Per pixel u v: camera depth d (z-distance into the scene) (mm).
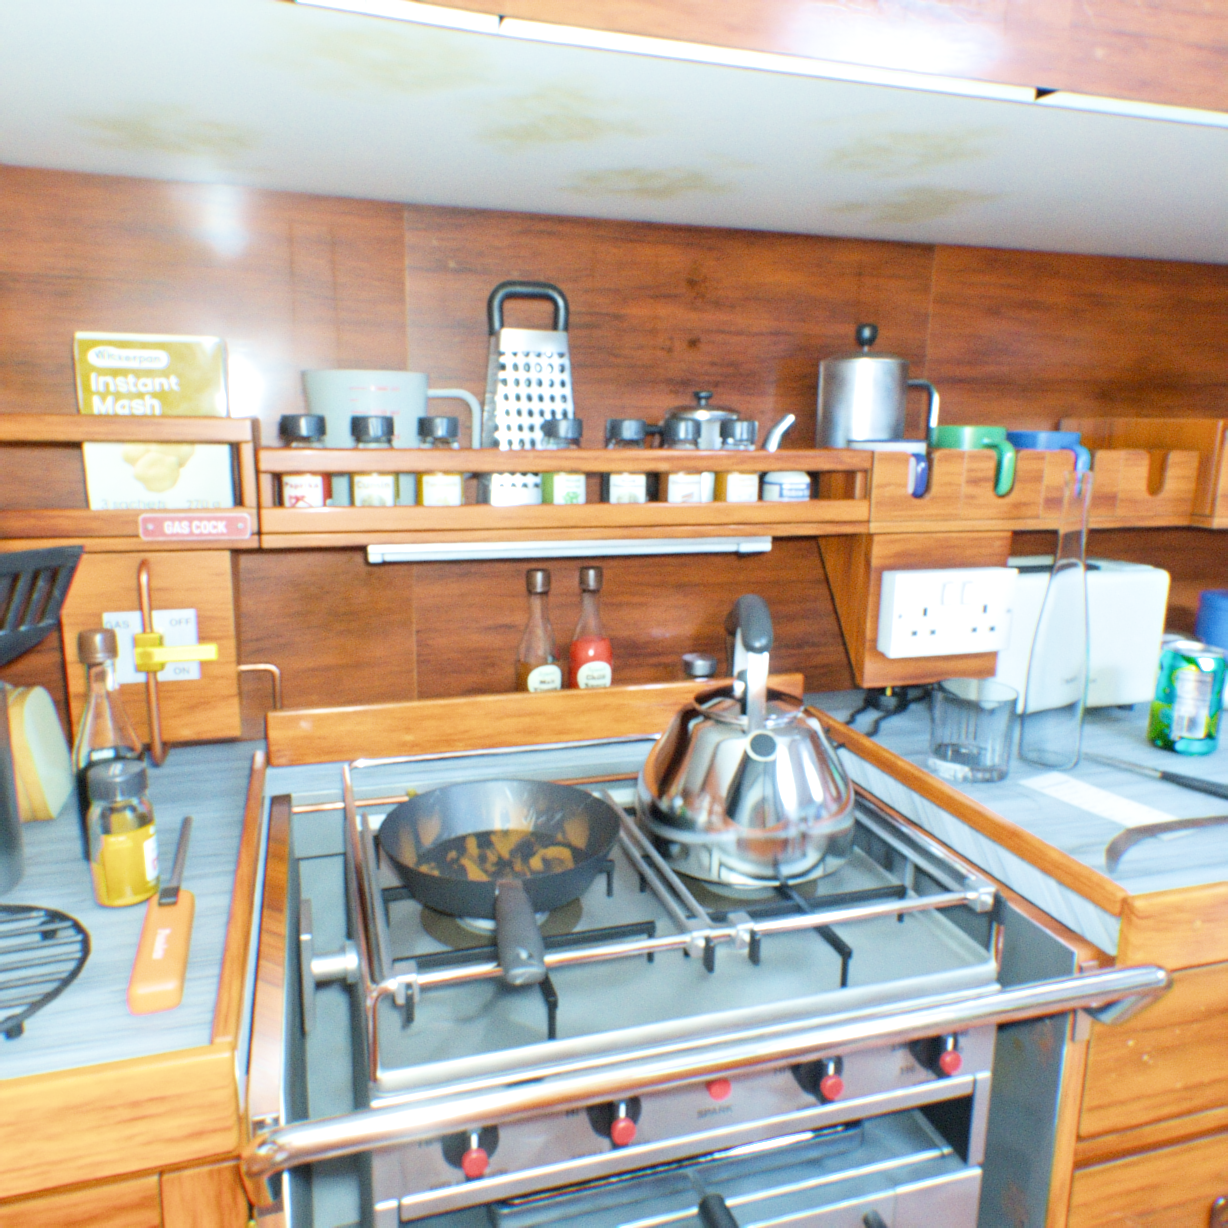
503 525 880
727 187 926
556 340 980
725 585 1211
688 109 691
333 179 920
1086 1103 747
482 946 698
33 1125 492
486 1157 591
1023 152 791
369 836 813
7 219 894
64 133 782
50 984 611
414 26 550
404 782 1020
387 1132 493
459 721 1024
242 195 959
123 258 933
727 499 960
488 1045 640
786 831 784
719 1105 669
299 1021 900
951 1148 771
